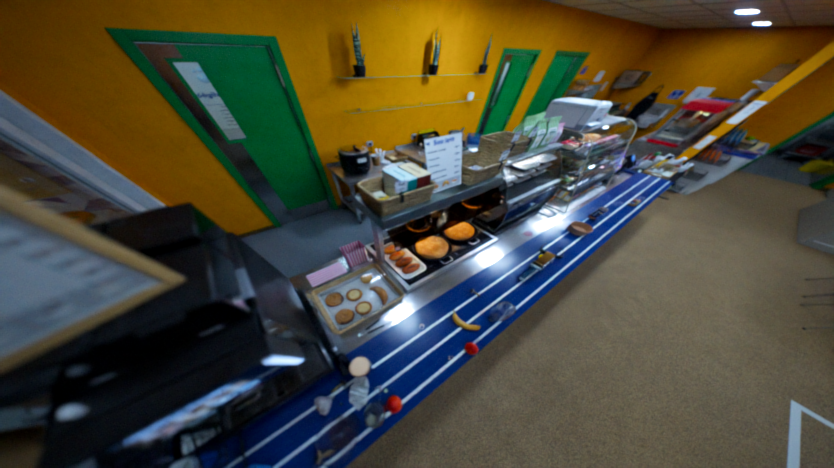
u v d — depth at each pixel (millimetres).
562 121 1476
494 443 1281
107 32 1129
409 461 1215
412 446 1261
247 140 1846
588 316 1921
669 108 4782
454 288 1181
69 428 351
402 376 858
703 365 1641
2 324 283
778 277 2334
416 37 1956
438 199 935
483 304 1112
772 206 3477
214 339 462
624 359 1657
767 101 2414
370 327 1021
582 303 2019
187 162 1728
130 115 1383
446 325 1022
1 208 248
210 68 1426
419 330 1000
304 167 2327
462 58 2367
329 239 2582
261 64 1544
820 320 1958
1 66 1046
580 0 2327
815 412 1441
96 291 335
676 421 1384
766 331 1863
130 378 405
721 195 3708
